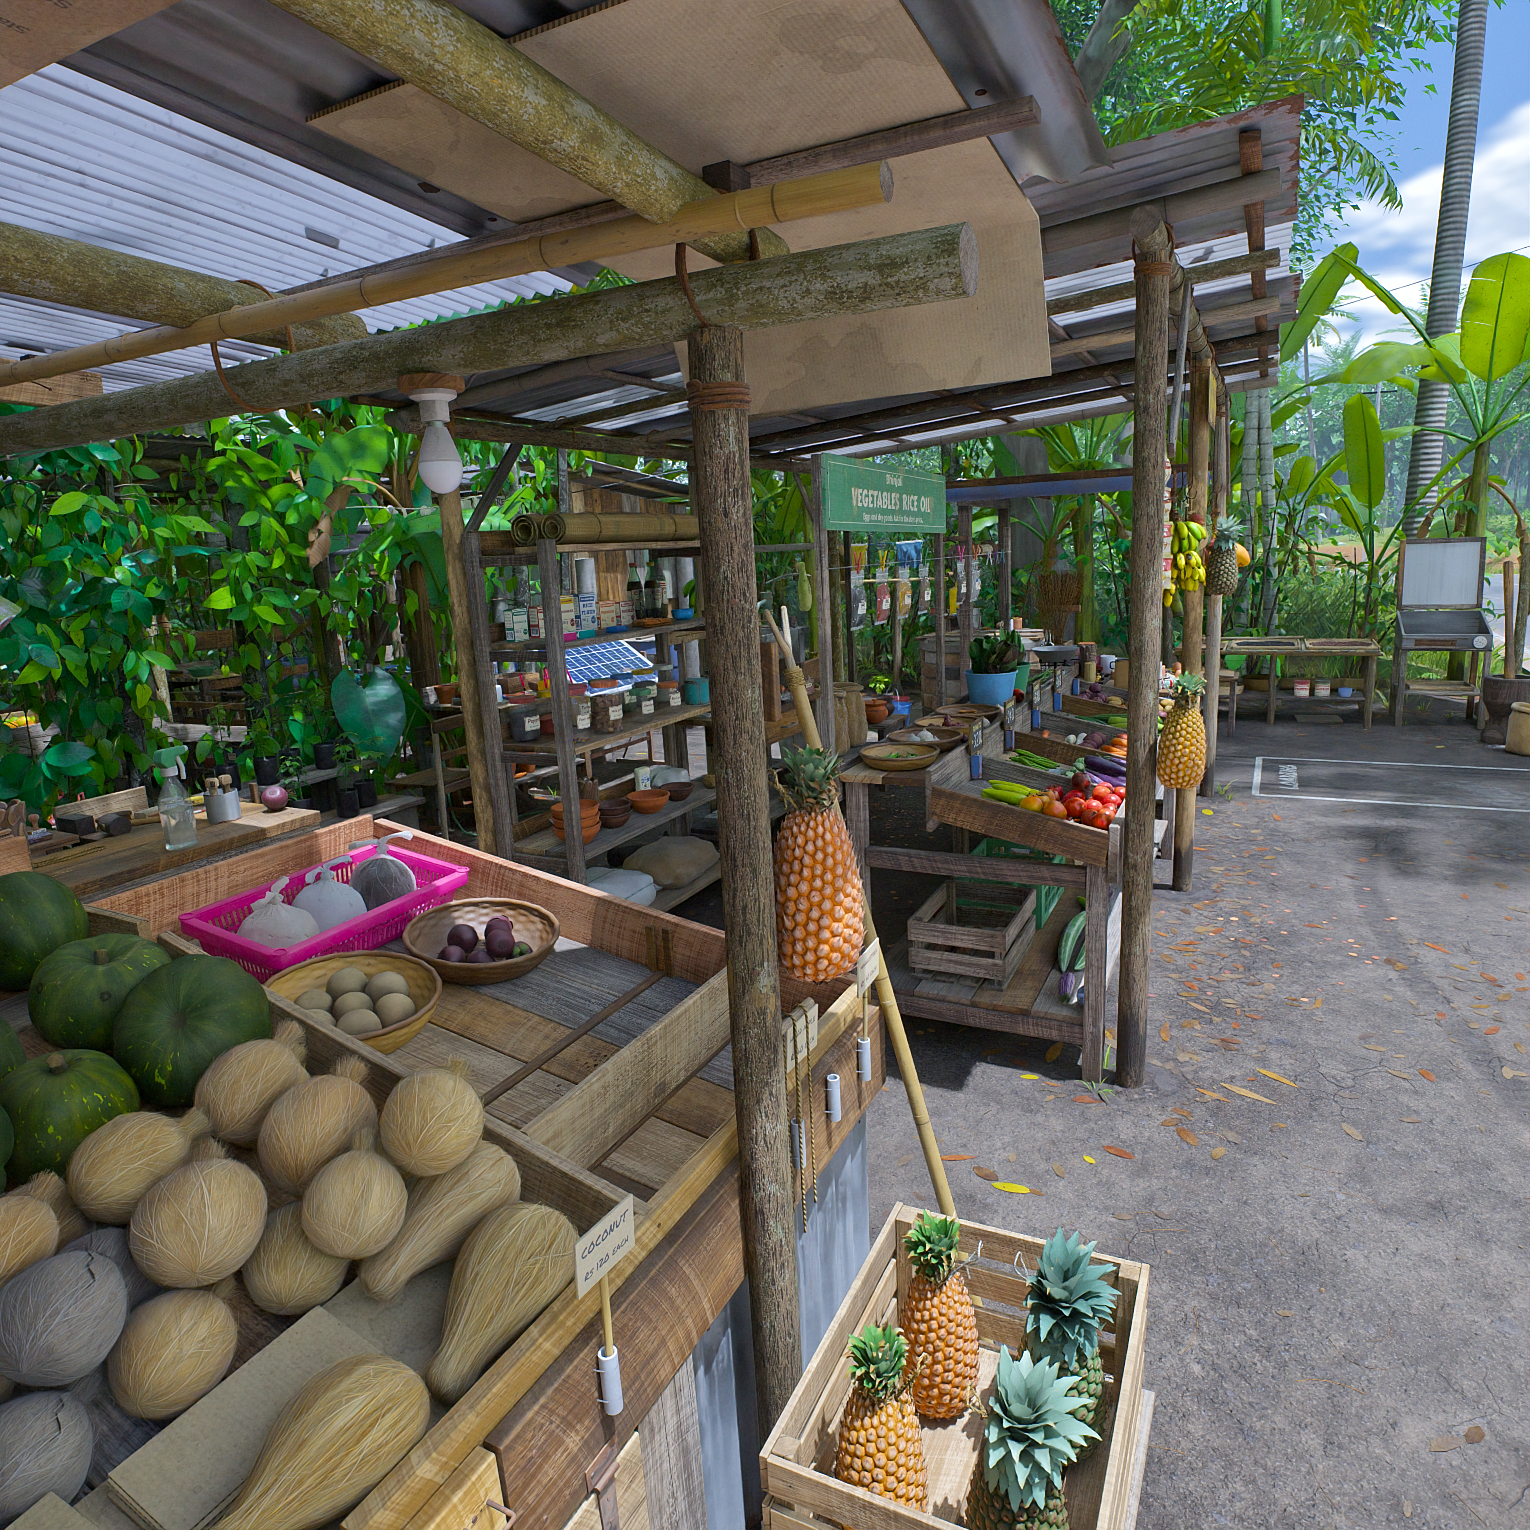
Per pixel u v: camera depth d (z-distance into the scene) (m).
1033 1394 1.116
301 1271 1.040
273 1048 1.208
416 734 5.783
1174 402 2.498
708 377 1.093
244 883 2.056
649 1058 1.544
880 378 1.530
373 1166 1.056
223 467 4.716
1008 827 2.779
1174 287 2.684
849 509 2.980
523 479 7.333
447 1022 1.757
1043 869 2.784
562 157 0.837
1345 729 7.558
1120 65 15.771
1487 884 4.209
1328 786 5.938
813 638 11.341
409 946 1.872
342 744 5.165
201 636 8.491
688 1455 1.249
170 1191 0.986
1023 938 3.208
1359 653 7.485
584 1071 1.651
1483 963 3.462
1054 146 1.127
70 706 4.135
